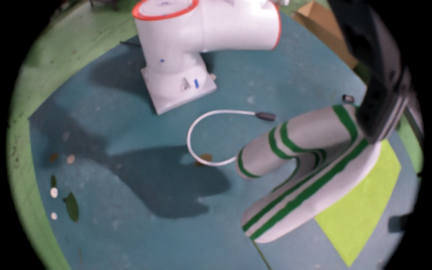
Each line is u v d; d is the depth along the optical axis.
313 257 0.327
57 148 0.385
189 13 0.248
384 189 0.385
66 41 1.687
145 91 0.452
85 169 0.373
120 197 0.359
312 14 1.376
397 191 0.383
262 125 0.433
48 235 0.903
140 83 0.461
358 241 0.334
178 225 0.348
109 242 0.321
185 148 0.405
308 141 0.140
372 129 0.073
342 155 0.114
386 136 0.075
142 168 0.384
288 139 0.153
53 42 1.721
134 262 0.311
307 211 0.142
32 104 1.315
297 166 0.272
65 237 0.307
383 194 0.379
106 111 0.429
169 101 0.423
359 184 0.390
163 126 0.420
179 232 0.343
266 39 0.303
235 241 0.342
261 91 0.467
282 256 0.330
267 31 0.288
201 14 0.260
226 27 0.277
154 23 0.240
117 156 0.390
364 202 0.372
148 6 0.250
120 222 0.340
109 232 0.329
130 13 1.832
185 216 0.355
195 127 0.423
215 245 0.337
